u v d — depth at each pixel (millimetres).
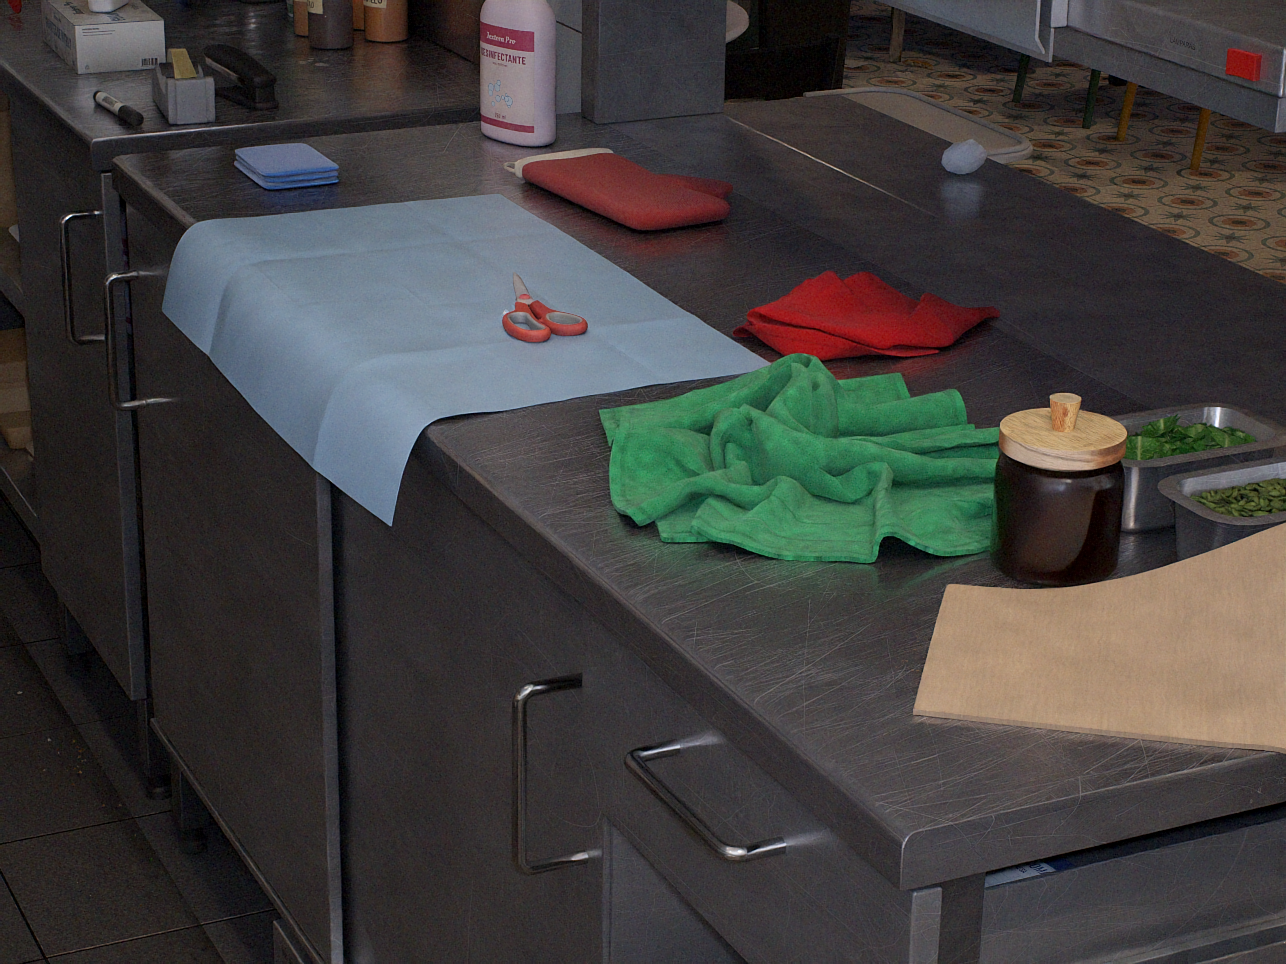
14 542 4424
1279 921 1855
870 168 3157
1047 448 1966
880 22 8492
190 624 3187
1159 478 2087
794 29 7331
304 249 2800
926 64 7869
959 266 2786
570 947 2278
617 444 2172
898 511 2130
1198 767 1736
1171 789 1729
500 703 2347
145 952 3237
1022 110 7398
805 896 1806
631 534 2092
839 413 2262
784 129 3329
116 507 3443
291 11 3938
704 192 2991
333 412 2453
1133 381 2451
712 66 3380
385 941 2745
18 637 4076
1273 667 1822
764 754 1804
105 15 3611
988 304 2664
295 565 2768
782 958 1851
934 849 1660
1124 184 6671
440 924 2579
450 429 2307
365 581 2639
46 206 3560
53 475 3755
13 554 4377
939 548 2061
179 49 3387
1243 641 1850
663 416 2259
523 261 2774
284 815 2937
